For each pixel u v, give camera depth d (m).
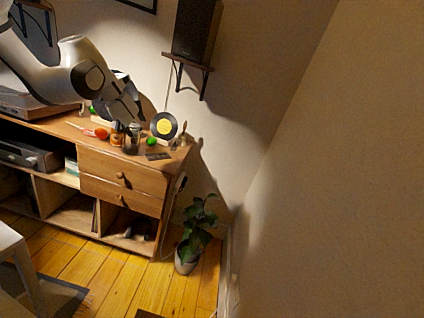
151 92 1.101
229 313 0.952
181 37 0.765
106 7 0.935
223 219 1.491
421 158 0.312
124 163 0.846
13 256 0.480
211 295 1.182
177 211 1.495
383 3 0.525
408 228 0.299
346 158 0.481
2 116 0.822
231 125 1.128
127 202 0.958
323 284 0.430
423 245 0.274
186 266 1.152
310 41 0.888
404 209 0.314
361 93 0.501
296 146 0.787
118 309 0.983
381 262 0.323
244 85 1.016
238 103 1.063
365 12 0.596
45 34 1.032
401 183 0.331
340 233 0.427
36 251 1.088
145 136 1.058
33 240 1.131
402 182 0.330
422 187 0.298
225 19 0.893
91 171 0.894
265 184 1.016
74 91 0.442
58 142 1.064
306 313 0.453
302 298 0.482
